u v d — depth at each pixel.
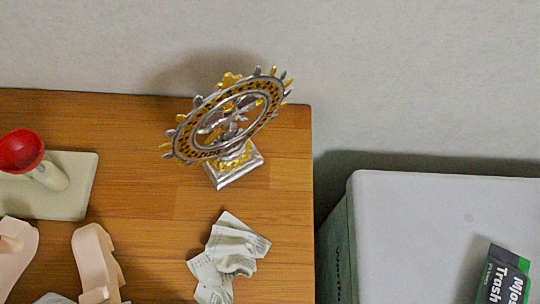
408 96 0.481
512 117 0.517
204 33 0.389
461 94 0.472
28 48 0.419
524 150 0.610
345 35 0.384
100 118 0.477
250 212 0.436
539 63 0.410
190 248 0.416
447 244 0.495
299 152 0.470
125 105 0.486
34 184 0.425
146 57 0.428
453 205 0.518
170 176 0.449
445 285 0.473
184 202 0.437
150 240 0.417
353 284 0.501
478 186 0.532
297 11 0.357
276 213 0.437
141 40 0.402
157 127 0.475
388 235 0.497
